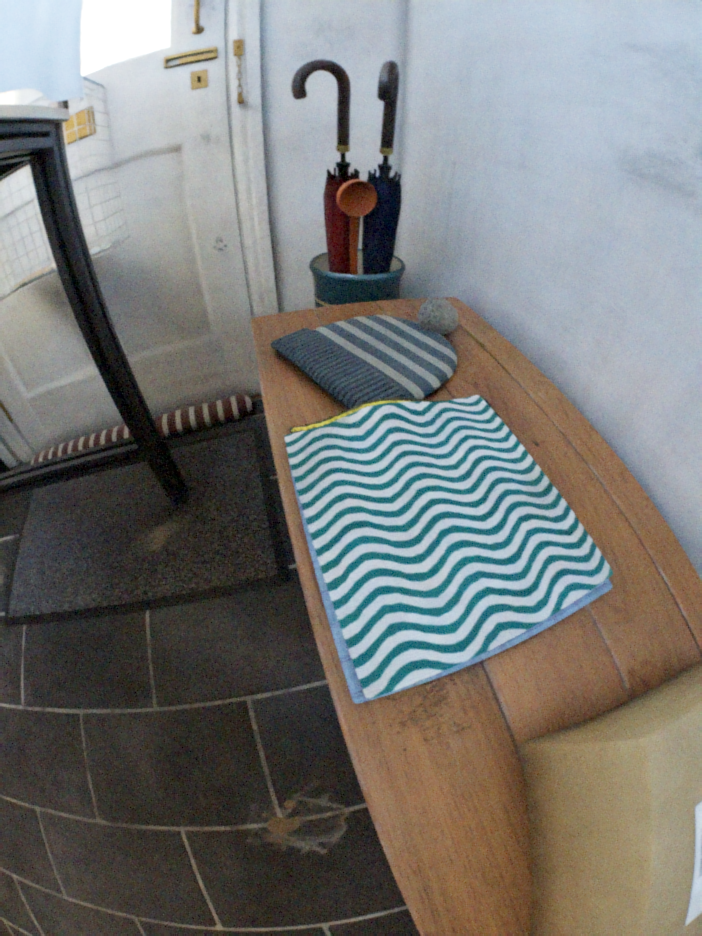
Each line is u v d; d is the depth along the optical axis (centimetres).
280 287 87.8
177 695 55.9
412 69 44.3
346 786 46.7
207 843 36.1
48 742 42.3
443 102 43.2
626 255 27.9
